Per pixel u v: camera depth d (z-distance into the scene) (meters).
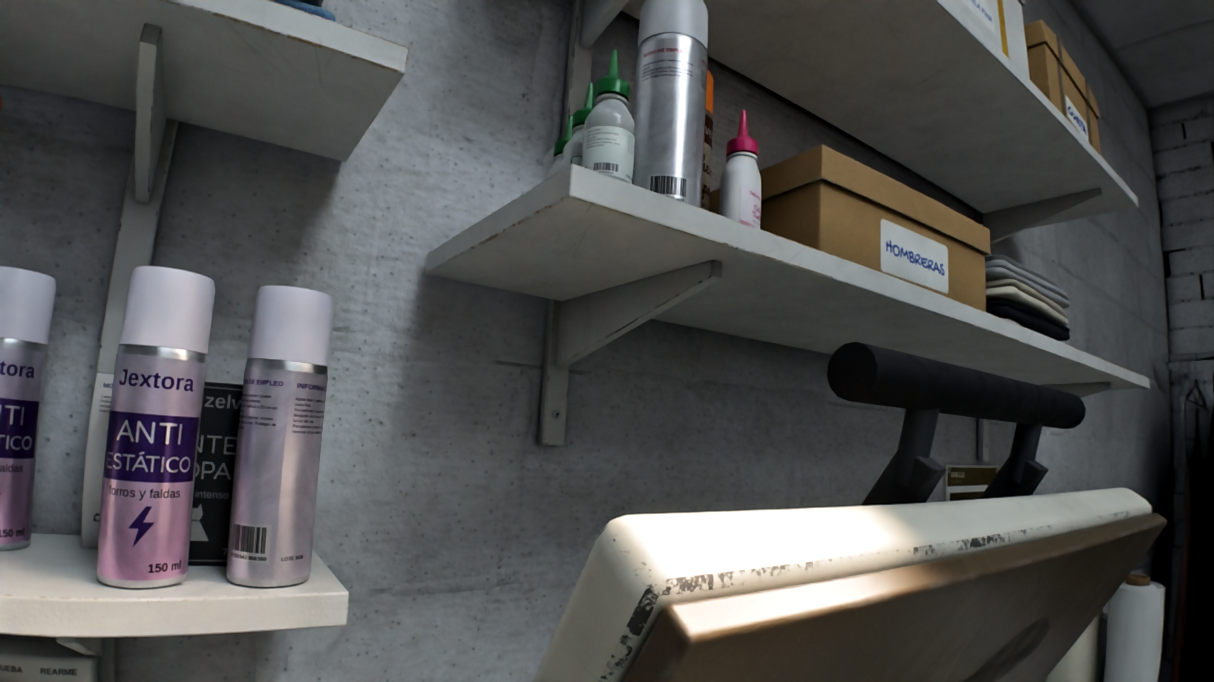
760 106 0.830
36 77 0.350
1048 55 0.842
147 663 0.405
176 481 0.302
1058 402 0.437
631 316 0.511
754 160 0.498
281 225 0.481
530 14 0.628
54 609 0.249
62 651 0.354
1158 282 2.158
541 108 0.628
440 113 0.565
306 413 0.337
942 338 0.686
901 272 0.585
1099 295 1.666
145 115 0.349
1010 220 1.139
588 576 0.208
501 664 0.569
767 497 0.794
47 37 0.307
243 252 0.464
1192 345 2.137
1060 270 1.475
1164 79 2.089
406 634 0.520
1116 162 1.906
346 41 0.345
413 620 0.525
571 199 0.340
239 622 0.297
